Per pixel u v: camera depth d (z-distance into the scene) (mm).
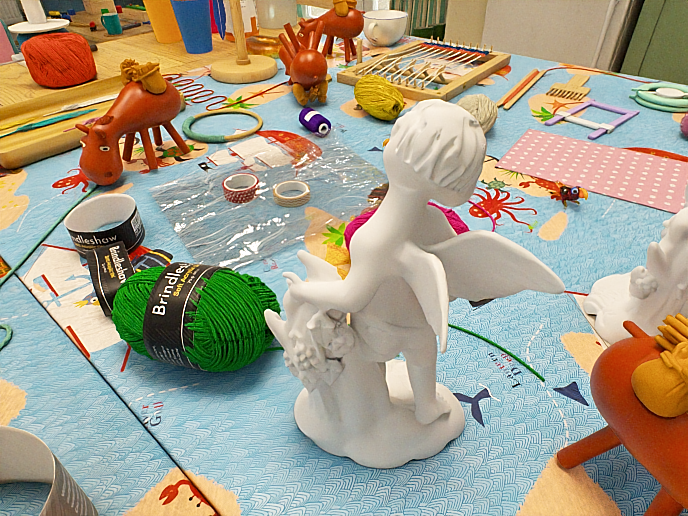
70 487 215
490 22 2180
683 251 268
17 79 848
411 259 185
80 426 284
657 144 576
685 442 185
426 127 160
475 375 308
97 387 307
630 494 246
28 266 410
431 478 254
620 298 340
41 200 500
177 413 290
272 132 630
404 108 689
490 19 2174
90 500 249
